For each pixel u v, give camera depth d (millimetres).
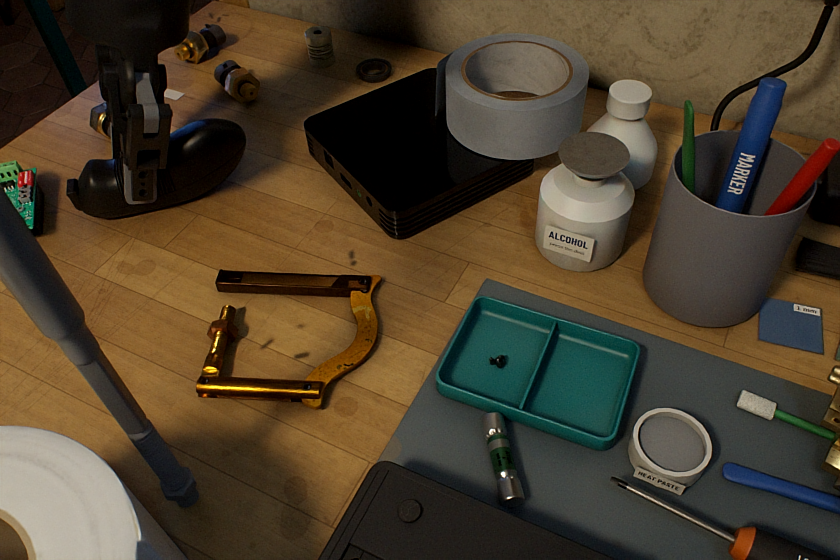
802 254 478
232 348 452
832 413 373
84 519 267
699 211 388
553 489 378
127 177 500
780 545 329
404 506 343
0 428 297
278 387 414
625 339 424
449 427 406
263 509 378
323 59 670
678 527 362
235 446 404
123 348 455
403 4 675
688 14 558
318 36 655
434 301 473
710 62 577
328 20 732
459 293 477
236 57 694
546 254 489
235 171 574
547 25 621
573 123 522
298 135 604
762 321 450
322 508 377
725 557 351
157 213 542
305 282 476
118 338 461
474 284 482
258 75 670
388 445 399
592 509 370
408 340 451
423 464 390
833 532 357
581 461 388
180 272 499
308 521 373
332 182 560
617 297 469
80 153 597
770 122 400
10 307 482
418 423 408
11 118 2041
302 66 679
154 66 445
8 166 541
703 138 427
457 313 465
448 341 447
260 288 474
